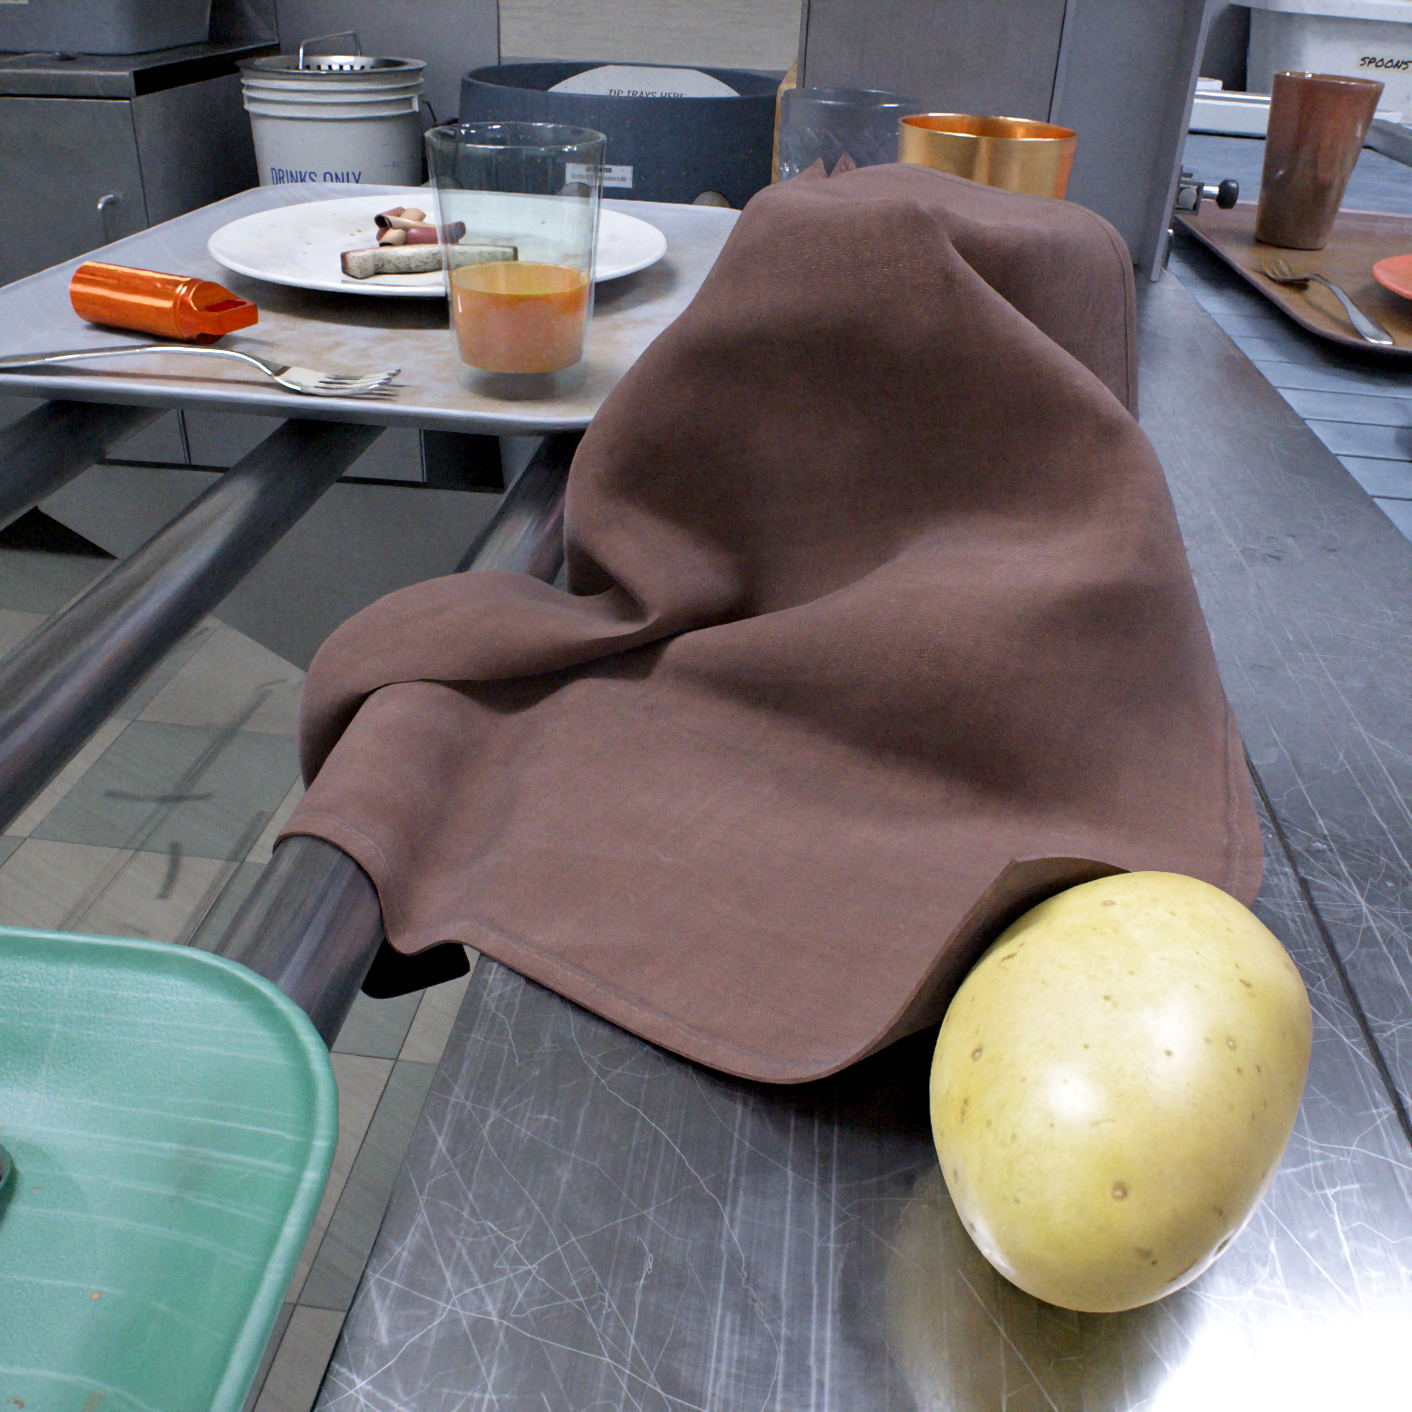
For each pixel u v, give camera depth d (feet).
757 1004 0.842
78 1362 0.605
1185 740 1.050
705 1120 0.766
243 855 5.673
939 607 1.009
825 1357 0.640
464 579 1.310
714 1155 0.745
